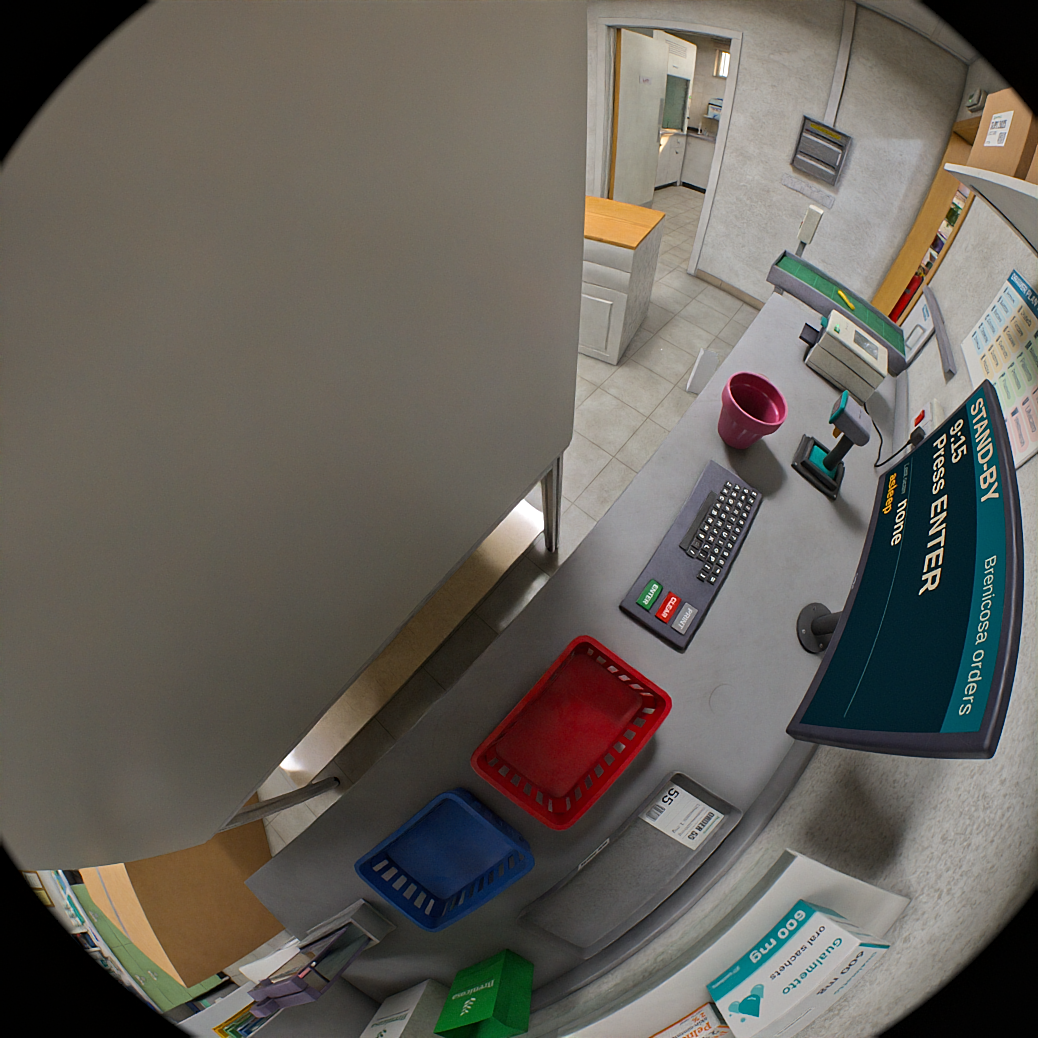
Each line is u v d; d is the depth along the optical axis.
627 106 1.701
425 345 0.341
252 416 0.229
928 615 0.211
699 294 2.392
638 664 0.553
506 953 0.300
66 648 0.113
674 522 0.641
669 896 0.353
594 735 0.505
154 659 0.220
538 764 0.489
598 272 1.555
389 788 0.471
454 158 0.210
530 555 1.595
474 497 0.639
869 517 0.629
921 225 0.826
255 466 0.256
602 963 0.266
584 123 0.257
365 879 0.325
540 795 0.467
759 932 0.094
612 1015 0.068
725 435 0.706
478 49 0.129
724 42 1.505
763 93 0.921
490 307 0.377
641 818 0.435
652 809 0.439
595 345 1.991
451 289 0.317
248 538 0.286
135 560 0.177
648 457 1.776
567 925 0.340
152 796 0.231
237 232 0.134
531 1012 0.189
